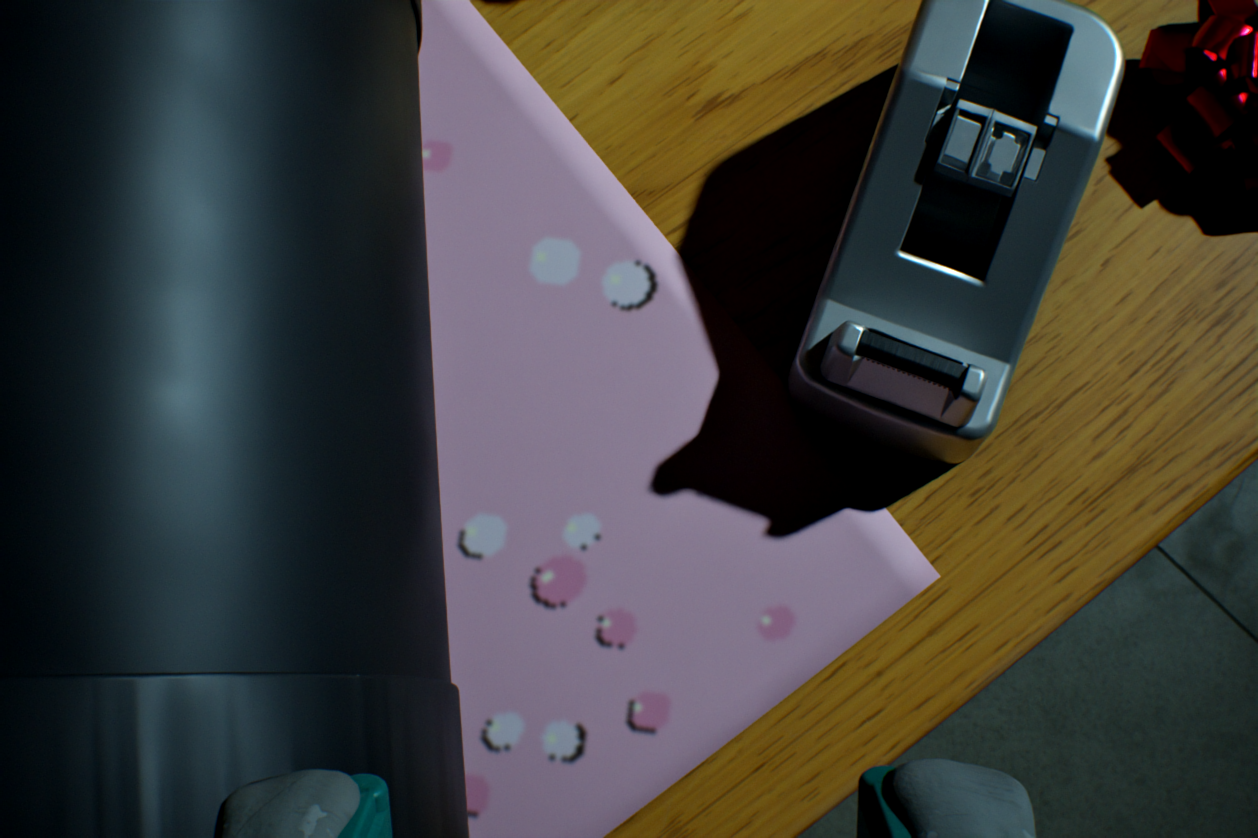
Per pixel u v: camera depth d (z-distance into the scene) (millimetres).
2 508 219
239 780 224
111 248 236
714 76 411
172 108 248
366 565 258
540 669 368
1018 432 382
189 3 255
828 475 380
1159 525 375
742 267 396
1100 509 376
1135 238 396
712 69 412
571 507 379
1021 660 1249
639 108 409
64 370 228
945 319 364
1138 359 387
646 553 376
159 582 226
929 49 356
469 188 403
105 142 241
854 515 377
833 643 369
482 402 387
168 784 217
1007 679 1245
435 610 283
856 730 363
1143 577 1265
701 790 360
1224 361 386
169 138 247
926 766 113
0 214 231
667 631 371
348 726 242
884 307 366
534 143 406
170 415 234
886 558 374
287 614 239
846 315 367
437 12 418
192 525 232
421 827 255
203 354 240
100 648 219
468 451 384
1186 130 388
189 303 241
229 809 110
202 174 249
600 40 415
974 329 363
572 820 358
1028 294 359
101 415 228
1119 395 384
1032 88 381
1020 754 1228
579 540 377
